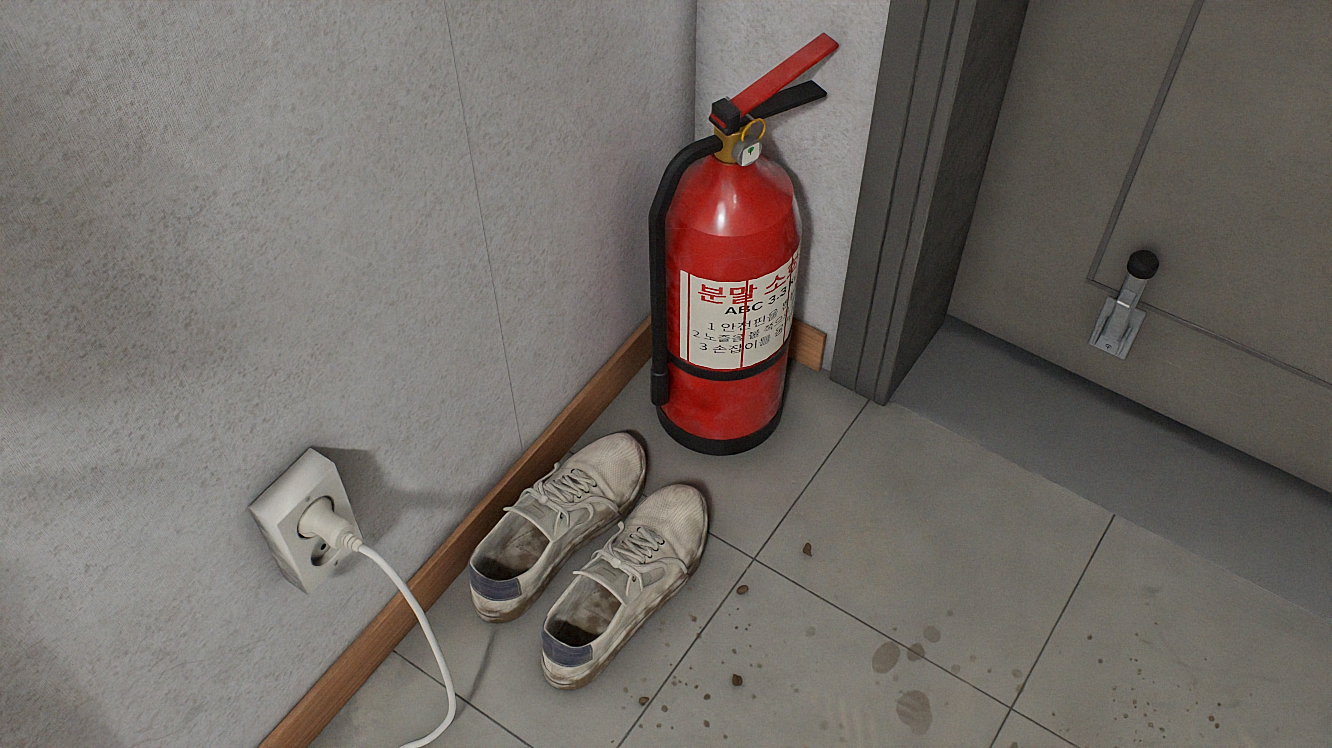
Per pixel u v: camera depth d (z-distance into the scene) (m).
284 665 1.114
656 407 1.444
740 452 1.413
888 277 1.295
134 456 0.825
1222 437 1.394
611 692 1.237
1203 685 1.235
